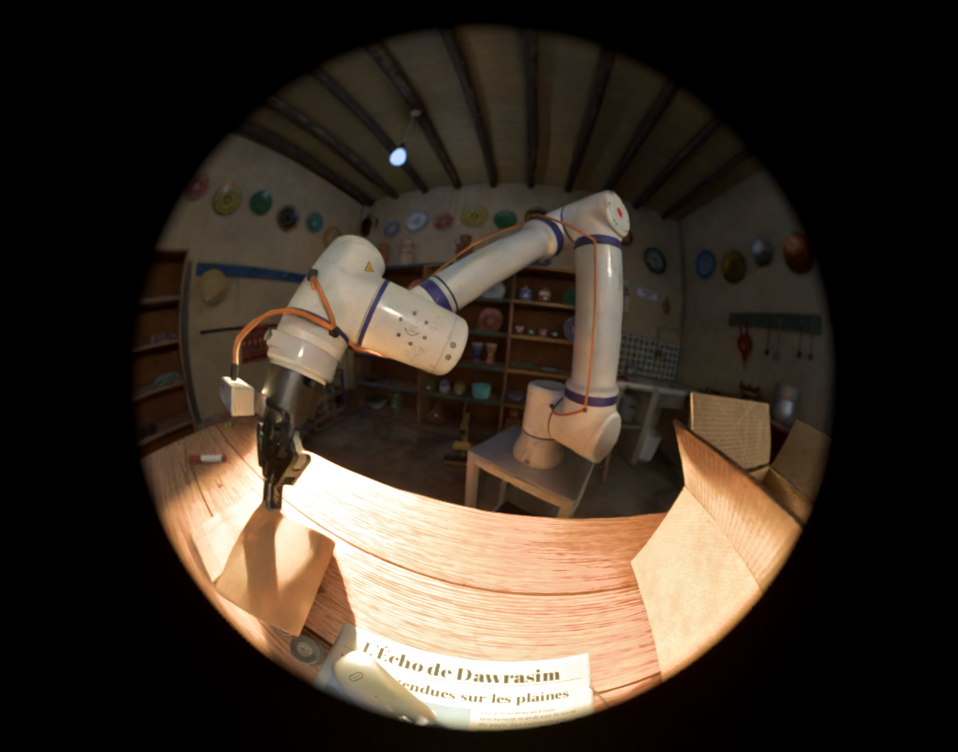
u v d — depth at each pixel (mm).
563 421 573
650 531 237
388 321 235
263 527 109
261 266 1077
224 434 298
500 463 708
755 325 721
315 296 178
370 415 2347
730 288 967
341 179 1404
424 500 333
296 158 792
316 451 1504
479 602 159
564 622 122
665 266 1678
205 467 167
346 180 1489
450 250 2112
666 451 1802
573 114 670
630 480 1483
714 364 1282
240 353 1059
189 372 535
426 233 2105
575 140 962
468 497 821
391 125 838
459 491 1399
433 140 1067
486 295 2109
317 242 1654
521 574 202
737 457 140
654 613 87
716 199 739
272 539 108
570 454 778
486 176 1736
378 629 98
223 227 516
